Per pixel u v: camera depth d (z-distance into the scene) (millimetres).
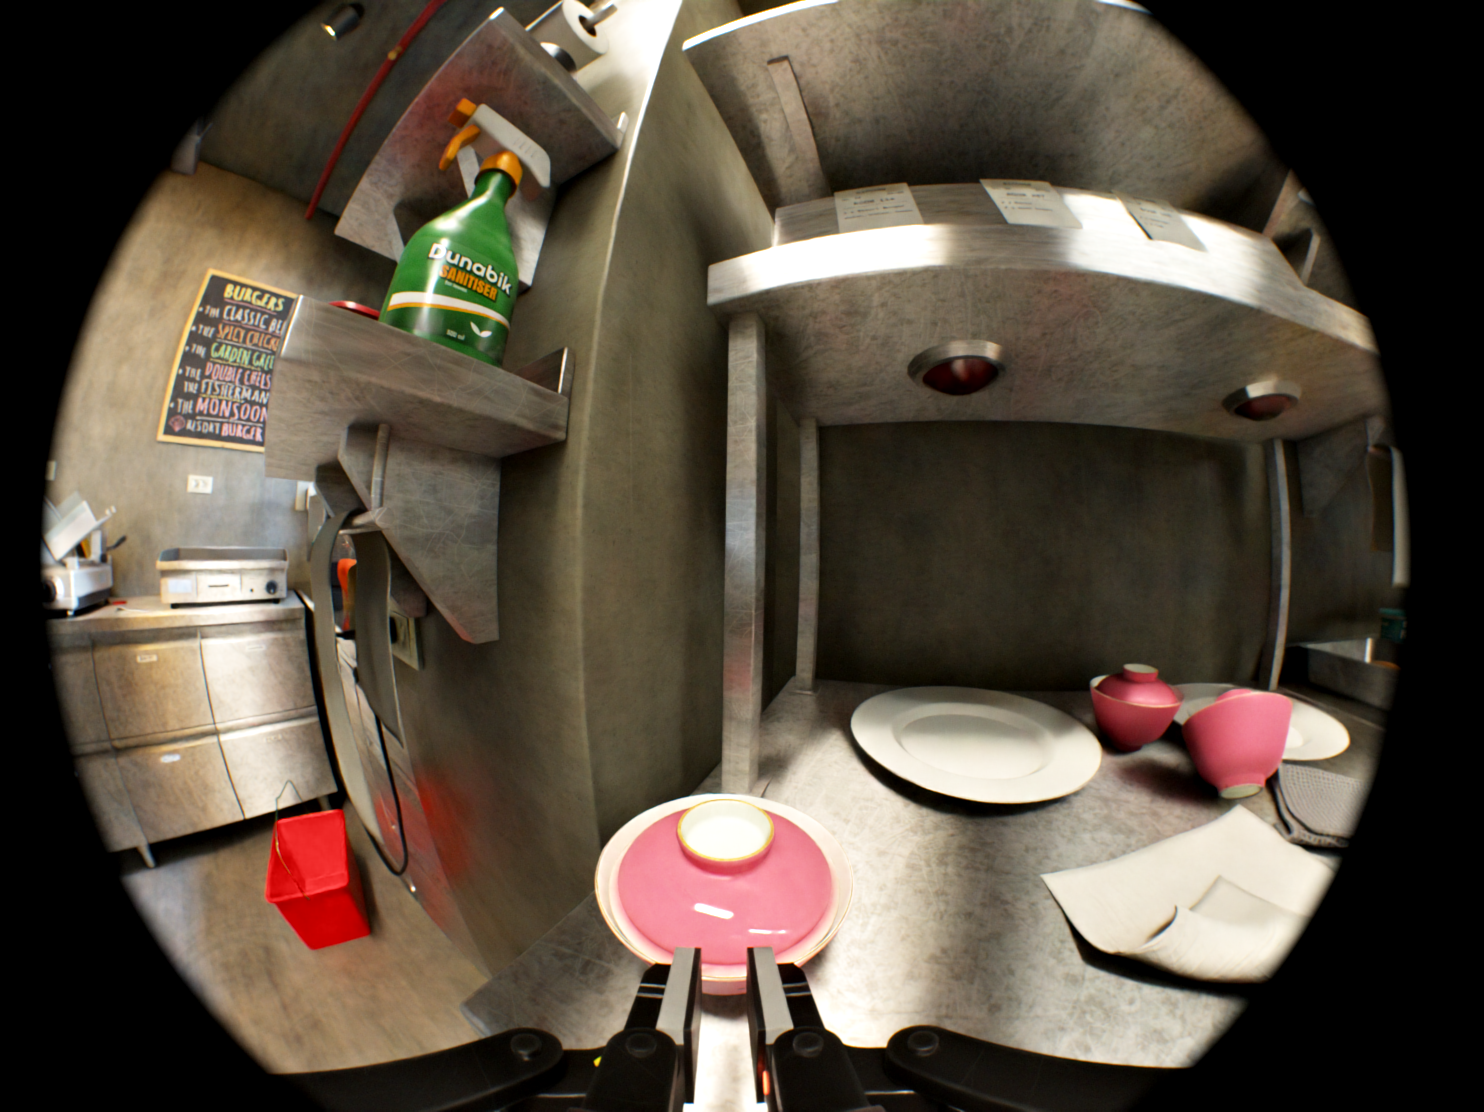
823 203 268
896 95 212
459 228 138
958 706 396
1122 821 150
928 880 163
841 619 572
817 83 216
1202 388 194
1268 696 92
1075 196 163
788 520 607
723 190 391
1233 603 276
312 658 936
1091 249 139
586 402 218
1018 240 163
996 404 389
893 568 539
